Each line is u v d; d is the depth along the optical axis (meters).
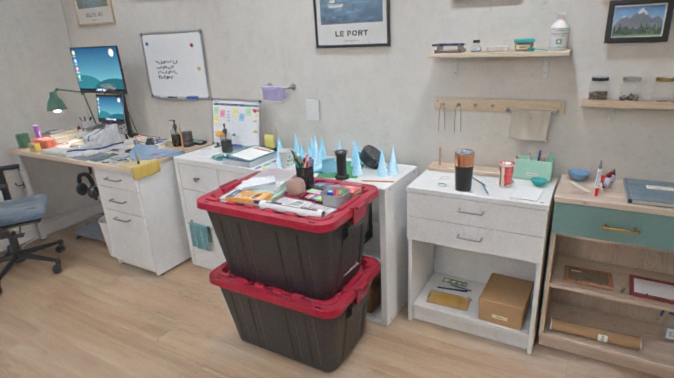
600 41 1.809
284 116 2.725
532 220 1.783
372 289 2.292
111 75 3.053
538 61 1.943
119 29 3.214
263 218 1.730
